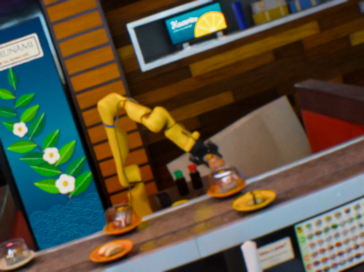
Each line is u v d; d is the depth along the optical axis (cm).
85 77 483.8
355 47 487.0
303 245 196.6
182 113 494.3
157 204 347.7
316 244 196.5
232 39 486.3
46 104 509.9
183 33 507.7
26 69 508.0
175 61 491.6
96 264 205.7
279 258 197.2
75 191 515.3
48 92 509.1
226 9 525.6
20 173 515.1
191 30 507.3
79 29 480.7
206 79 491.9
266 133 437.2
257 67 490.4
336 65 488.2
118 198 490.9
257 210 198.4
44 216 517.6
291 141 448.2
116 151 297.1
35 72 508.0
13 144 513.2
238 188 223.3
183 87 492.8
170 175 499.0
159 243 204.3
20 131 512.2
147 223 228.2
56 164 513.8
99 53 481.9
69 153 512.8
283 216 194.9
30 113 510.8
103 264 203.5
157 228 218.0
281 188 210.8
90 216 516.8
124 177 304.3
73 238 518.6
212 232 195.9
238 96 492.6
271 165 427.3
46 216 517.6
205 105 493.3
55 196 516.0
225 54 489.6
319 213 196.6
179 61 491.7
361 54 487.3
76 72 484.6
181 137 261.2
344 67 488.2
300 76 490.1
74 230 518.1
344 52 487.6
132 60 491.9
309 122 352.6
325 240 196.3
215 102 493.0
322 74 489.1
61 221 517.7
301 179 211.7
